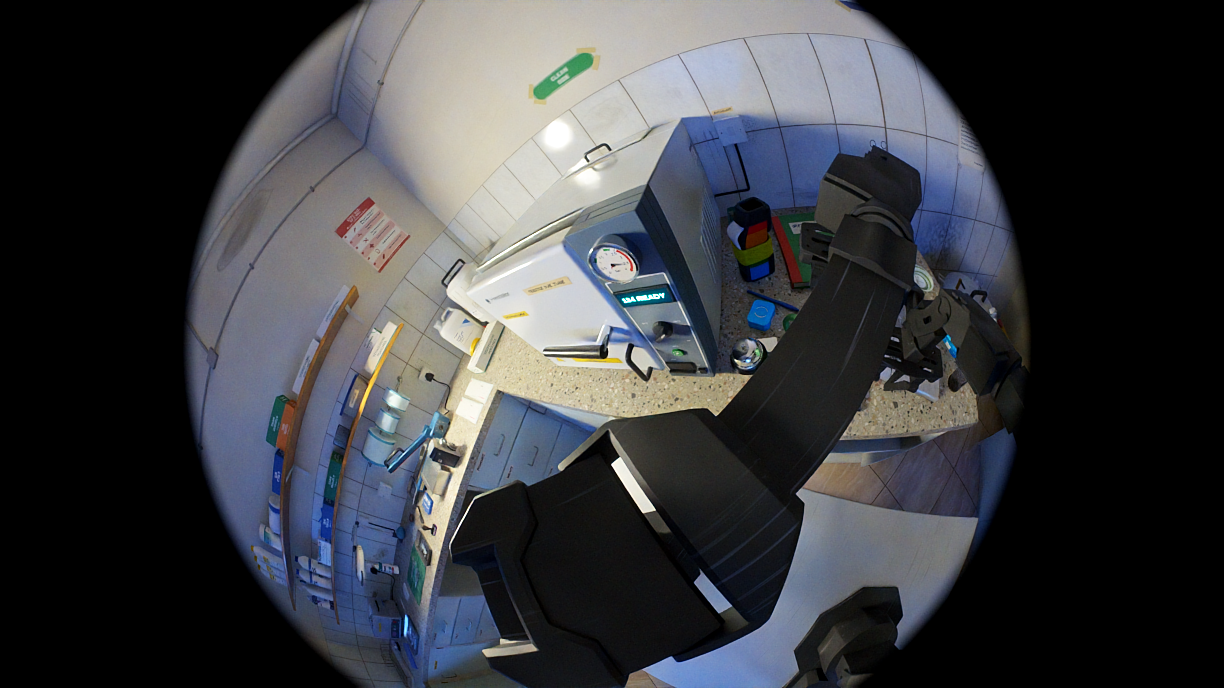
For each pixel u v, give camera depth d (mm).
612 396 608
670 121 512
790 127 366
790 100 291
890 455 373
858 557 127
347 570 381
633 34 269
